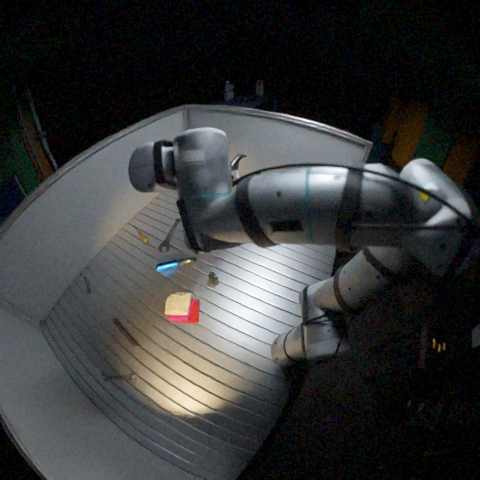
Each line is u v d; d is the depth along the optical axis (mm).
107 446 265
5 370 171
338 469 527
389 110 1437
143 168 308
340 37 5682
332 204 183
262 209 232
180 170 298
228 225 269
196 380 632
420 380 904
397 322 1426
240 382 630
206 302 864
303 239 227
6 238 437
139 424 469
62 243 772
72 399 391
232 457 401
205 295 886
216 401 575
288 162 1182
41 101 1446
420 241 134
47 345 594
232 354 709
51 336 652
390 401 794
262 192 232
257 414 538
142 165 307
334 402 1044
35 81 765
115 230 1122
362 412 909
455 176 809
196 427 493
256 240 259
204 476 319
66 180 684
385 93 5849
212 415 533
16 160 754
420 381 896
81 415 339
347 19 4178
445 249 113
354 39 788
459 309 1262
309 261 1005
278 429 951
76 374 559
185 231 320
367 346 1332
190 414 531
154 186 315
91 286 897
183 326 786
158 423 487
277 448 826
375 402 939
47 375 387
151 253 1041
